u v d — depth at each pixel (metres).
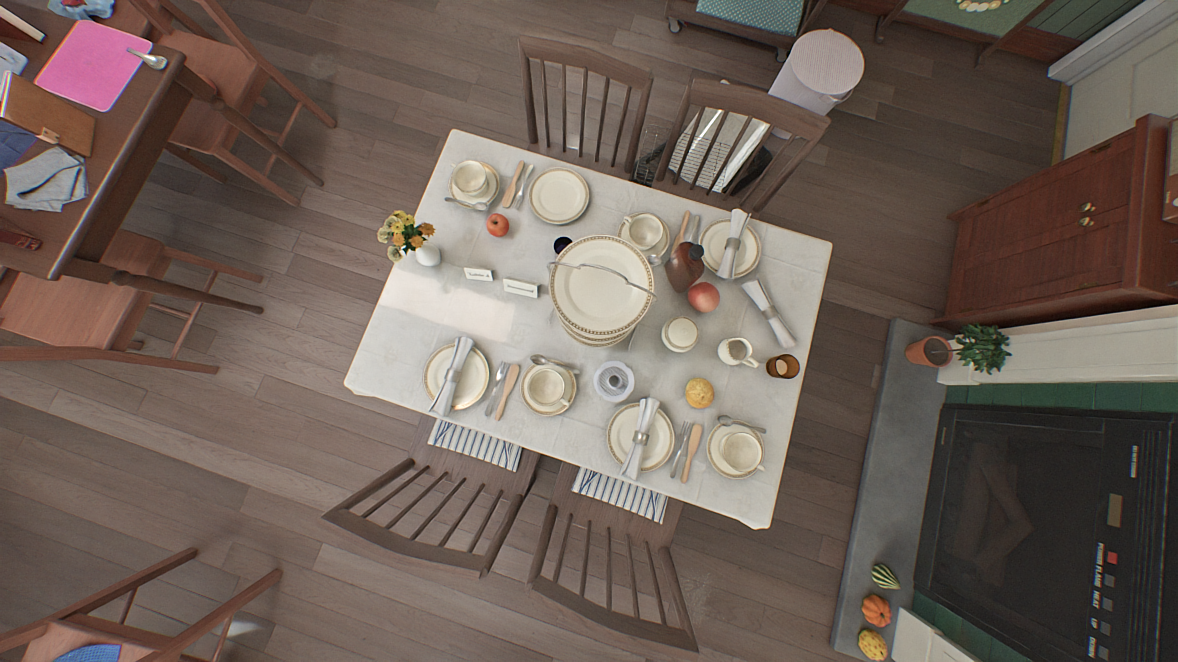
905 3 1.947
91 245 1.175
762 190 1.953
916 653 1.470
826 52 1.702
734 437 0.987
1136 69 1.803
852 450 1.739
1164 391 1.086
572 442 1.013
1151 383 1.116
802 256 1.106
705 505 0.990
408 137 1.987
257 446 1.722
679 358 1.053
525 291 1.056
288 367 1.783
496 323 1.066
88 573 1.629
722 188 1.952
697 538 1.672
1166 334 1.088
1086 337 1.266
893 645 1.567
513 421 1.021
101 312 1.361
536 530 1.672
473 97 2.030
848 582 1.611
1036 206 1.519
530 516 1.681
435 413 1.024
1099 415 1.202
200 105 1.503
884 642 1.573
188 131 1.484
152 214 1.905
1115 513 1.096
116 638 1.193
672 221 1.121
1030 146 2.007
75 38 1.210
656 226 1.067
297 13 2.110
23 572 1.628
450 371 0.983
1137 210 1.185
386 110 2.012
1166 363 1.074
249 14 2.106
